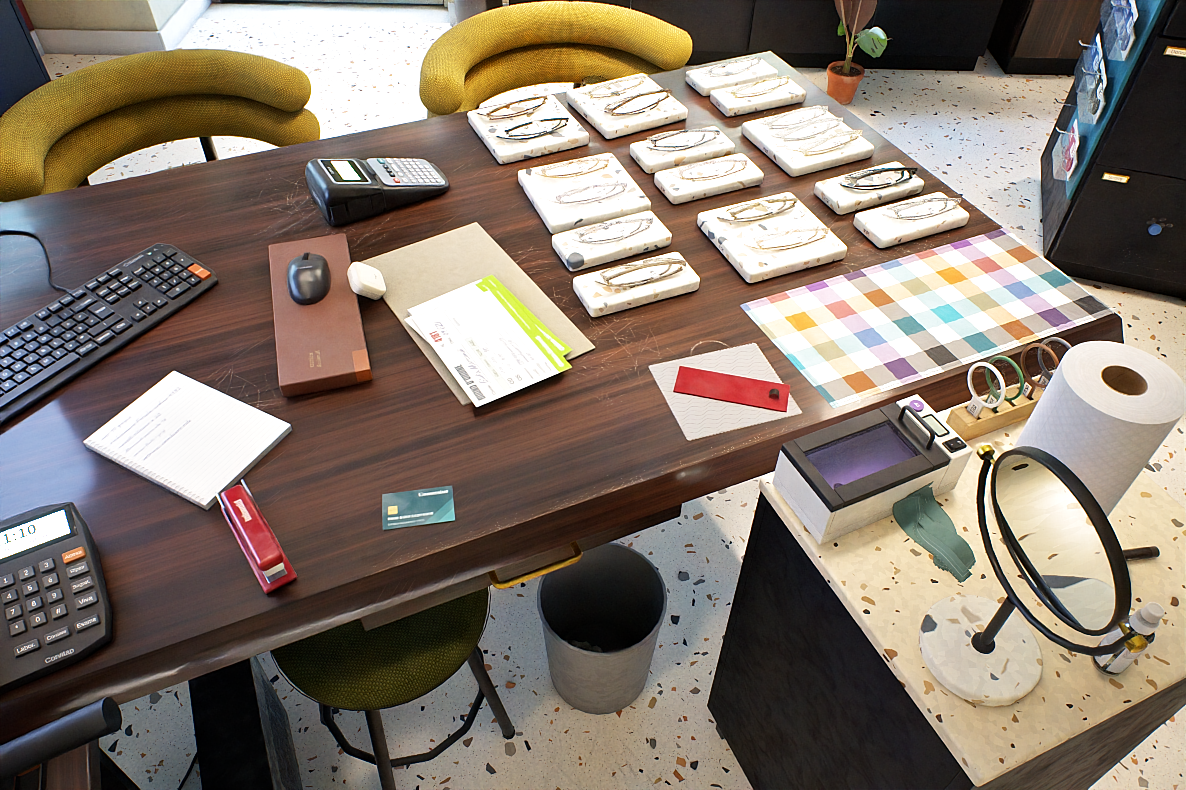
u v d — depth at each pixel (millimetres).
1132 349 945
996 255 1427
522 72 2163
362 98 3332
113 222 1461
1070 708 900
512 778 1564
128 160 2999
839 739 1119
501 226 1468
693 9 3353
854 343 1272
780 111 1760
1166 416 875
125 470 1090
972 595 967
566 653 1485
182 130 1980
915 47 3445
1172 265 2419
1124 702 905
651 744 1610
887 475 1010
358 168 1477
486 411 1169
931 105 3354
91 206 1493
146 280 1317
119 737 1606
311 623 972
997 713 895
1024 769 936
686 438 1139
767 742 1355
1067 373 917
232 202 1507
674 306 1327
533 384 1206
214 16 3840
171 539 1019
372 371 1219
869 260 1415
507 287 1347
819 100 1795
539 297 1331
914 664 931
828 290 1358
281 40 3679
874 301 1340
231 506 998
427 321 1272
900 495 1035
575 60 2173
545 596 1578
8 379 1174
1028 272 1396
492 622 1781
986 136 3193
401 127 1695
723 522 1964
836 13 3355
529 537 1047
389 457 1110
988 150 3123
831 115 1702
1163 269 2435
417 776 1564
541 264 1396
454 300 1309
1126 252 2437
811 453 1044
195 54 1899
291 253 1360
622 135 1675
